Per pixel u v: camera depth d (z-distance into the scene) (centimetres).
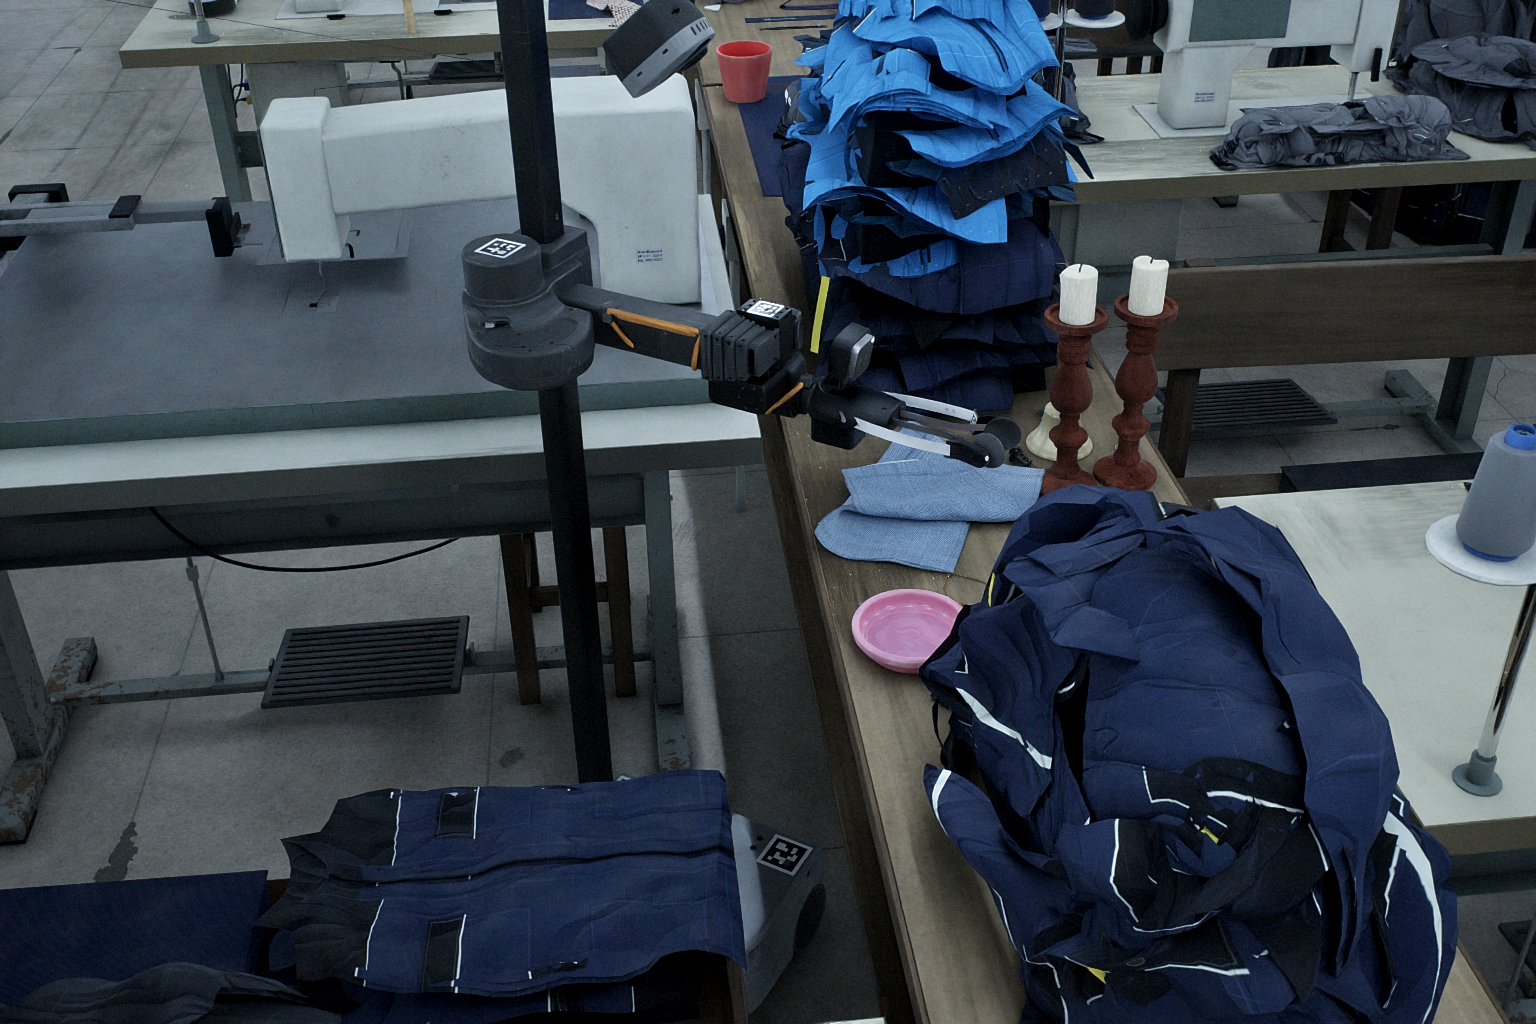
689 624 293.0
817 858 222.6
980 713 136.9
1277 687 117.2
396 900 159.6
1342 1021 109.1
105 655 287.2
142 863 243.9
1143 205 305.4
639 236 218.9
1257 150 277.9
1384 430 349.1
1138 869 111.9
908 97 190.2
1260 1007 106.6
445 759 262.9
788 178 238.1
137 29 356.0
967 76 189.6
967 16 195.5
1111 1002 115.8
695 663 283.4
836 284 214.0
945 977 129.4
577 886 159.0
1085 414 206.2
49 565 242.7
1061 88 287.0
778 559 310.2
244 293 230.4
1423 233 396.5
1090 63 567.1
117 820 251.8
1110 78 319.7
